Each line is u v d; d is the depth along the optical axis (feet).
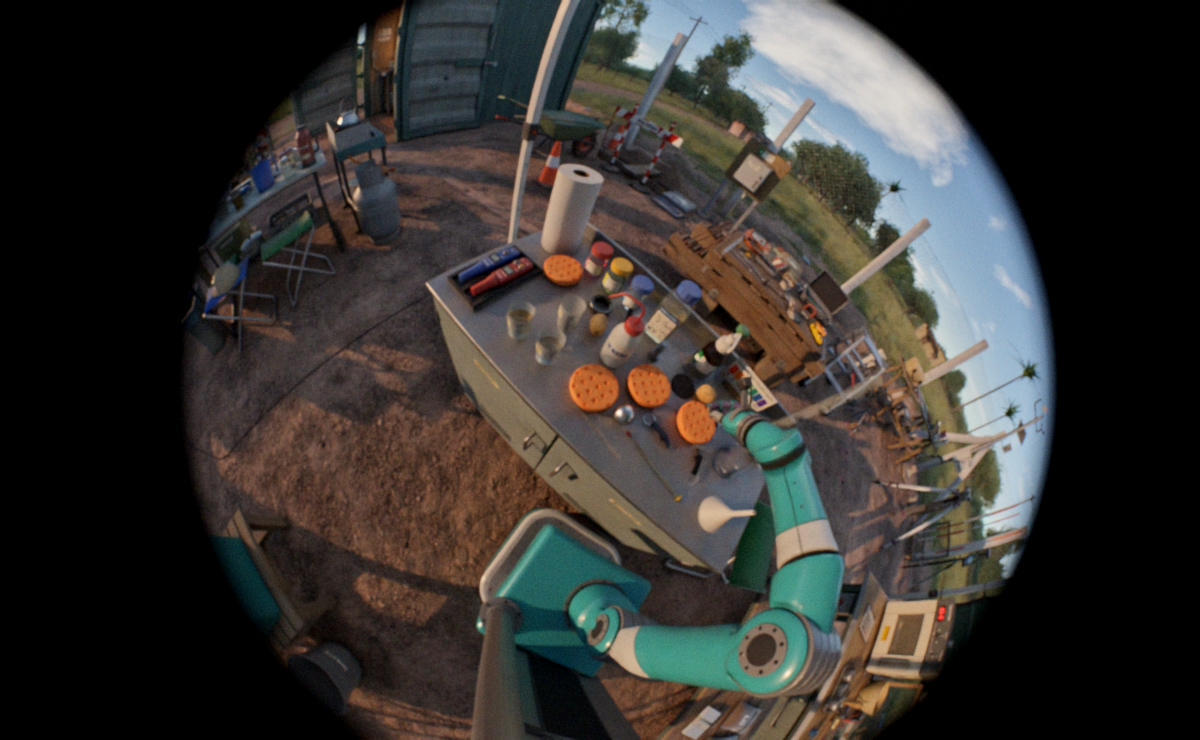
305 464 2.288
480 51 4.446
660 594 3.581
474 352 1.855
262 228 2.602
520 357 1.726
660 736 1.852
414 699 1.428
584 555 1.658
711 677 0.500
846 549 5.491
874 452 8.318
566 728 0.578
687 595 3.699
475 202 5.689
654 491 1.678
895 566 6.318
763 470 1.135
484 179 6.253
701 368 2.118
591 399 1.699
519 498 3.549
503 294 1.876
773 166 6.898
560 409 1.684
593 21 5.471
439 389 3.715
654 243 7.478
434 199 5.260
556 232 2.026
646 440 1.813
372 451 2.920
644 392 1.868
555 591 1.477
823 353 5.225
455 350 2.296
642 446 1.784
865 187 50.709
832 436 7.154
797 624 0.434
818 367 5.268
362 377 3.222
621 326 1.690
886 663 1.100
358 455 2.794
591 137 8.030
